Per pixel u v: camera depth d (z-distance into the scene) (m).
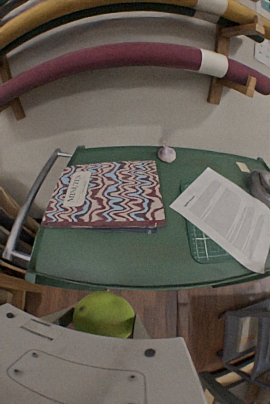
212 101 0.324
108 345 0.052
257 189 0.302
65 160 0.595
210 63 0.151
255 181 0.311
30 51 0.168
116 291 0.919
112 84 0.328
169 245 0.270
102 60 0.172
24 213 0.288
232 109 0.342
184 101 0.361
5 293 0.619
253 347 0.391
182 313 0.791
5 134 0.429
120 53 0.159
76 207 0.288
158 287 0.224
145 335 0.081
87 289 0.486
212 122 0.407
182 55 0.151
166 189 0.353
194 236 0.274
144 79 0.312
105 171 0.348
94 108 0.399
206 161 0.420
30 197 0.314
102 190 0.312
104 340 0.057
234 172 0.390
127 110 0.408
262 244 0.242
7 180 0.696
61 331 0.058
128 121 0.444
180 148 0.438
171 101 0.368
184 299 0.853
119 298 0.129
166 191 0.349
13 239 0.246
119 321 0.103
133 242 0.277
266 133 0.371
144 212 0.274
